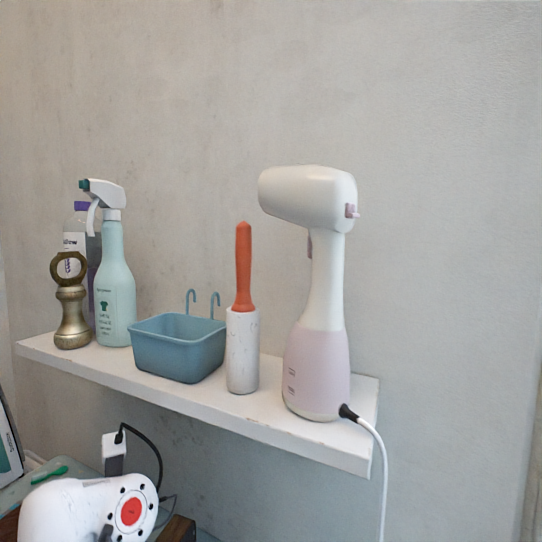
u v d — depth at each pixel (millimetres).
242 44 529
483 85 391
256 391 436
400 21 424
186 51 580
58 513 330
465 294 423
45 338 617
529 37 368
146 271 683
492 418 424
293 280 532
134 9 623
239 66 535
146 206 663
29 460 851
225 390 437
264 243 549
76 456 876
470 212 411
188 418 672
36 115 799
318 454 336
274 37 503
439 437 455
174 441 698
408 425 473
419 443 469
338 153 478
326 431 353
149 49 617
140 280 694
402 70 429
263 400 413
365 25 443
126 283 571
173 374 454
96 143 711
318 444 335
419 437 468
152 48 614
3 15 817
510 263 398
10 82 834
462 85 401
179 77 592
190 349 432
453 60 402
